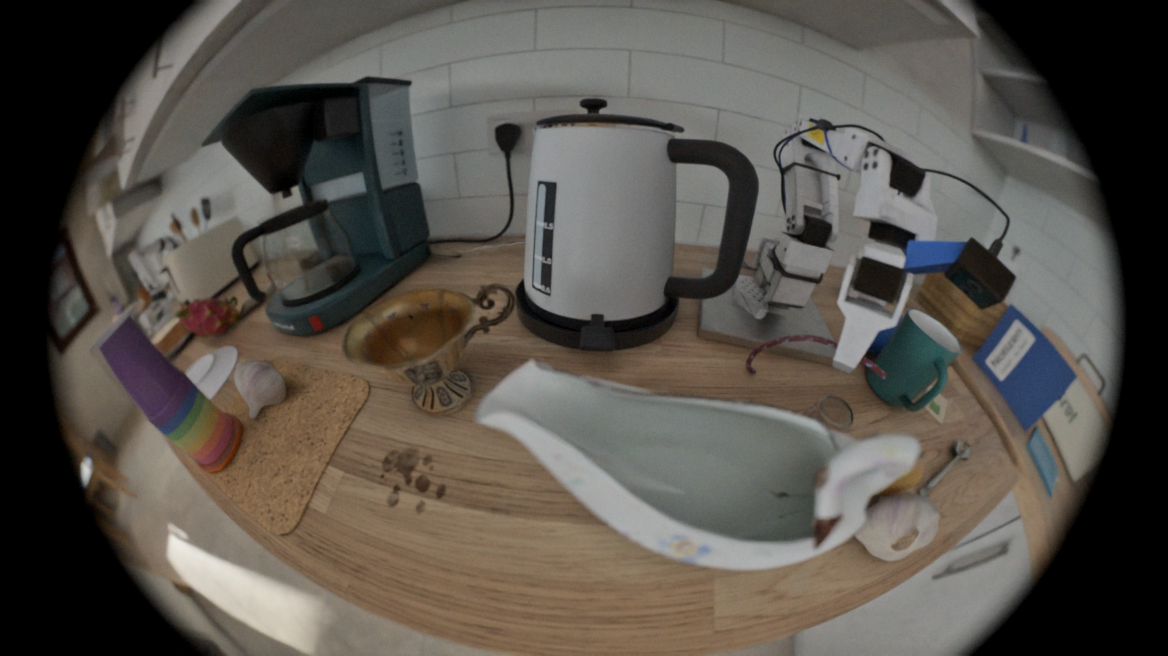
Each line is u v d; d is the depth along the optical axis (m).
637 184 0.195
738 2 0.186
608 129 0.169
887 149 0.102
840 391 0.225
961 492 0.091
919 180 0.090
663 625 0.086
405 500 0.144
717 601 0.095
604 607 0.098
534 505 0.154
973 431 0.138
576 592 0.106
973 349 0.266
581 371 0.253
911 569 0.062
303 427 0.172
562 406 0.149
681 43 0.276
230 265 0.401
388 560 0.106
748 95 0.324
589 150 0.179
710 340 0.291
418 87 0.336
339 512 0.124
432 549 0.120
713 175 0.438
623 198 0.200
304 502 0.119
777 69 0.275
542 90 0.356
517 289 0.326
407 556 0.112
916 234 0.106
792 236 0.247
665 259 0.252
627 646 0.075
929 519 0.066
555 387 0.147
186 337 0.232
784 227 0.485
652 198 0.207
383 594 0.085
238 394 0.180
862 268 0.125
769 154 0.393
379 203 0.307
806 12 0.145
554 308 0.268
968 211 0.316
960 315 0.275
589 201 0.201
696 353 0.275
